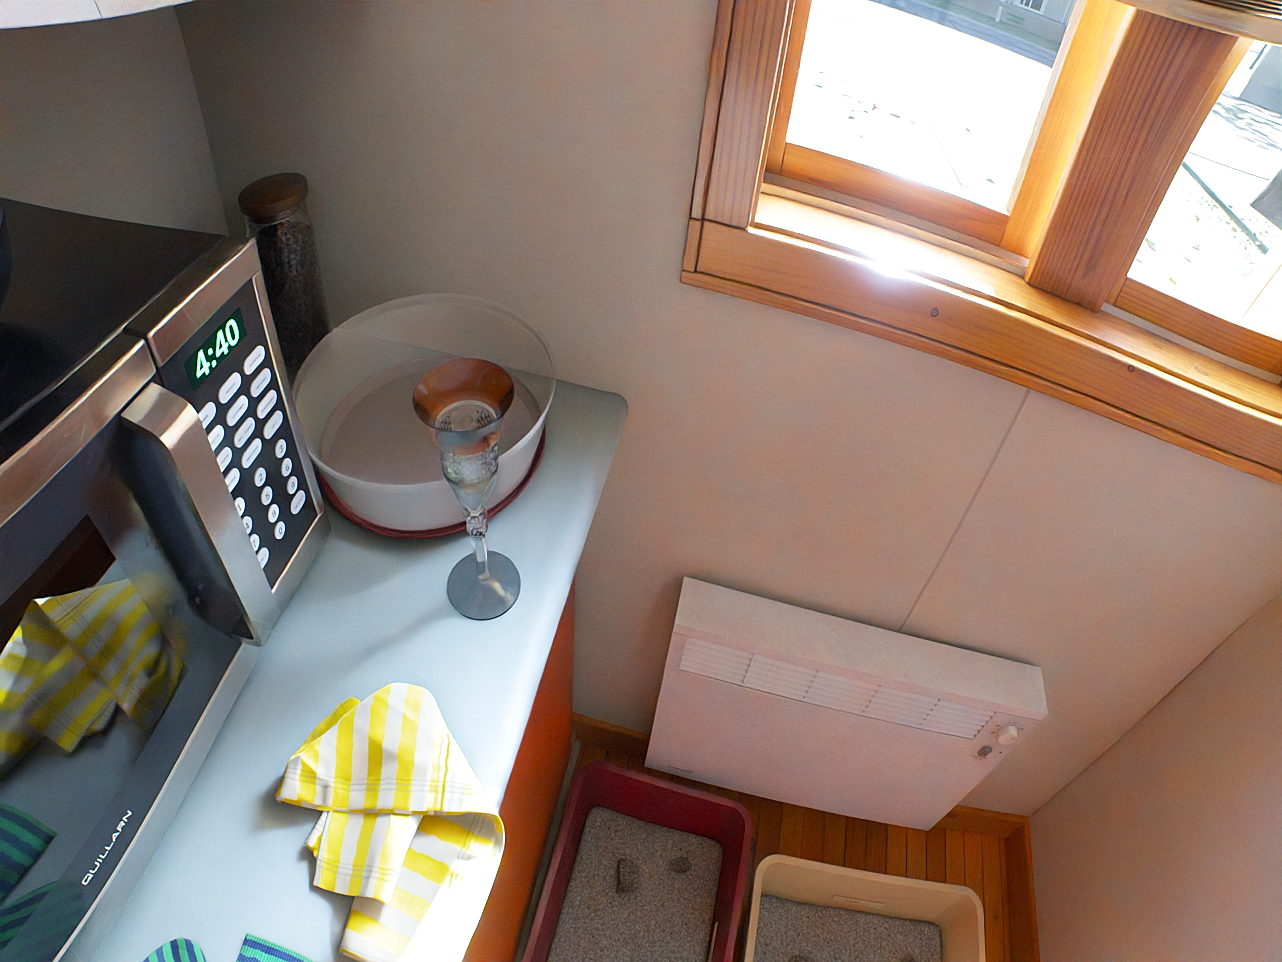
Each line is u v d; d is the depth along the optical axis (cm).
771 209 64.7
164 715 38.6
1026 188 62.3
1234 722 76.0
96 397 29.2
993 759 97.3
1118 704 95.9
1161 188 54.7
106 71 51.8
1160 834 84.9
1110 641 86.9
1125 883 89.6
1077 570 80.0
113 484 31.7
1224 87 47.9
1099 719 99.5
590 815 123.1
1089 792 106.6
